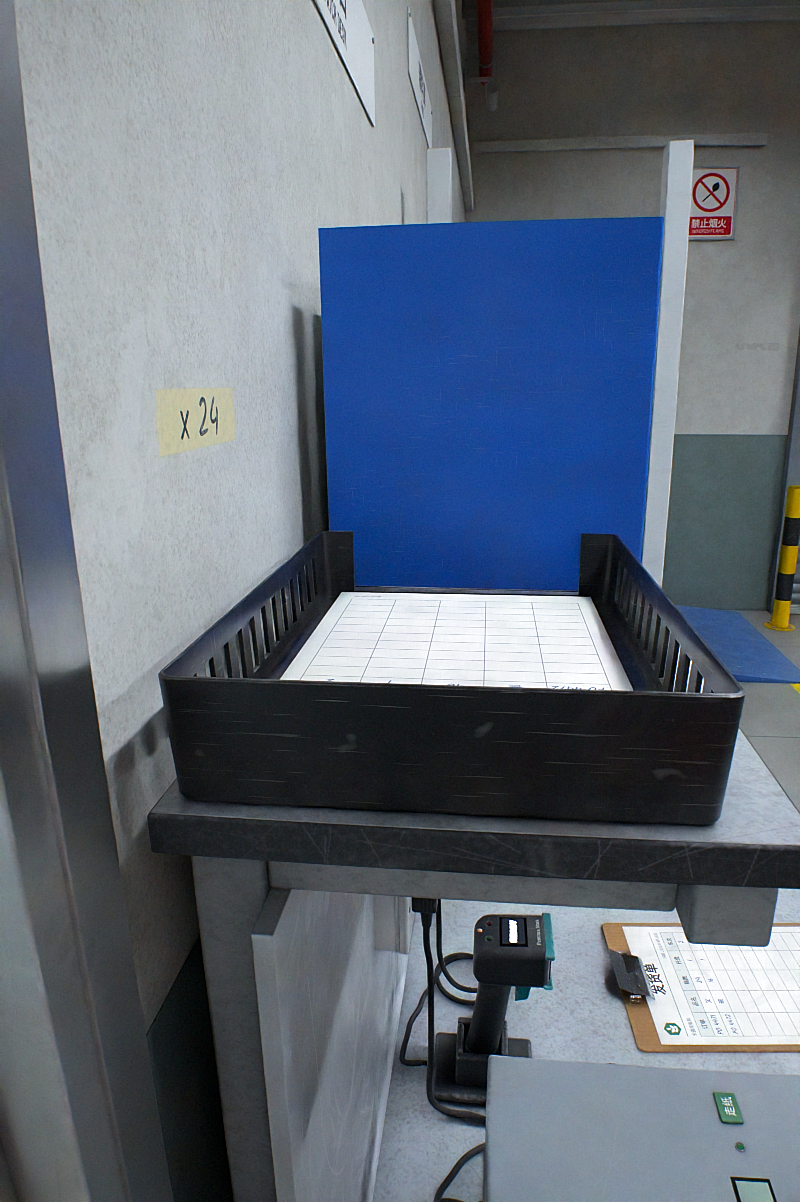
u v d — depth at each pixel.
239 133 0.506
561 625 0.552
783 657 4.266
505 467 0.665
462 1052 0.829
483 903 1.149
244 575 0.543
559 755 0.321
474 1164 0.752
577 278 0.615
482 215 4.681
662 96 4.379
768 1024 0.908
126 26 0.344
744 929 0.336
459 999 0.955
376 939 0.697
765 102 4.323
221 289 0.482
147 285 0.378
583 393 0.639
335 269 0.638
